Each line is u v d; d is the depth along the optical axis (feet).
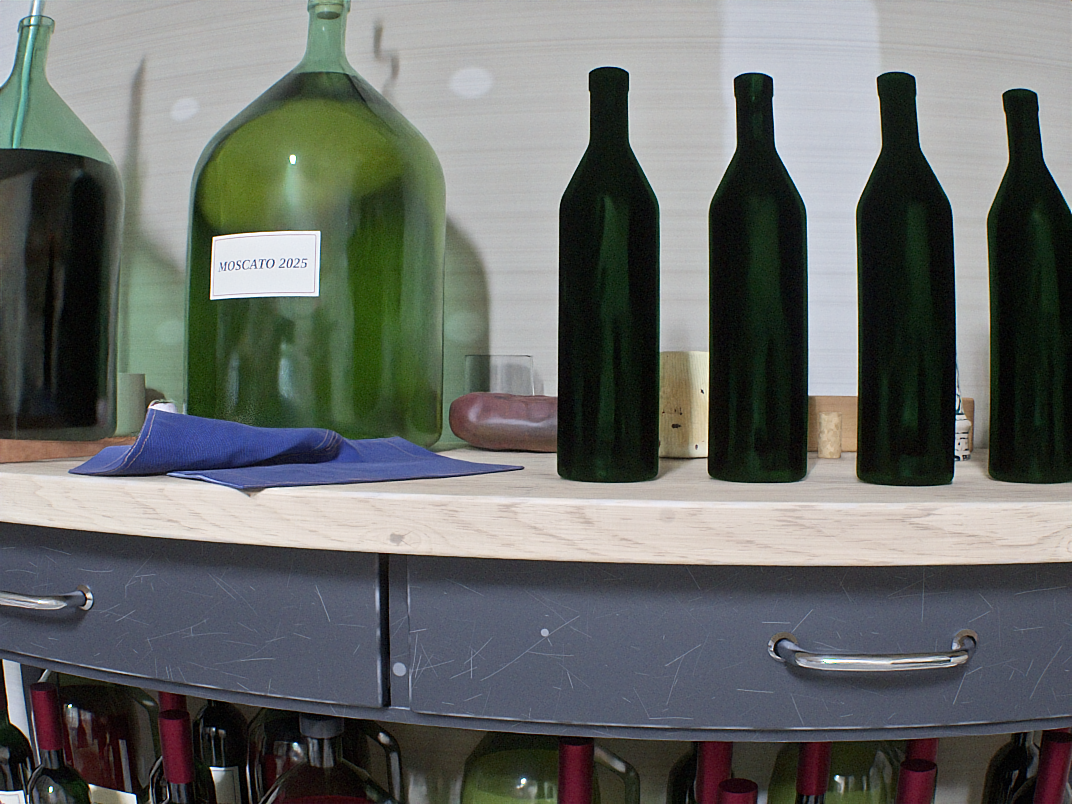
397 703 2.163
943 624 1.922
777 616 1.980
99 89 4.008
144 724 4.013
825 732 2.010
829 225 3.516
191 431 2.184
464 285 3.740
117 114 3.991
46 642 2.273
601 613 2.040
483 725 2.132
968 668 1.913
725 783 2.235
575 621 2.049
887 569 1.942
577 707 2.051
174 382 3.949
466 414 3.139
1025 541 1.719
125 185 3.983
